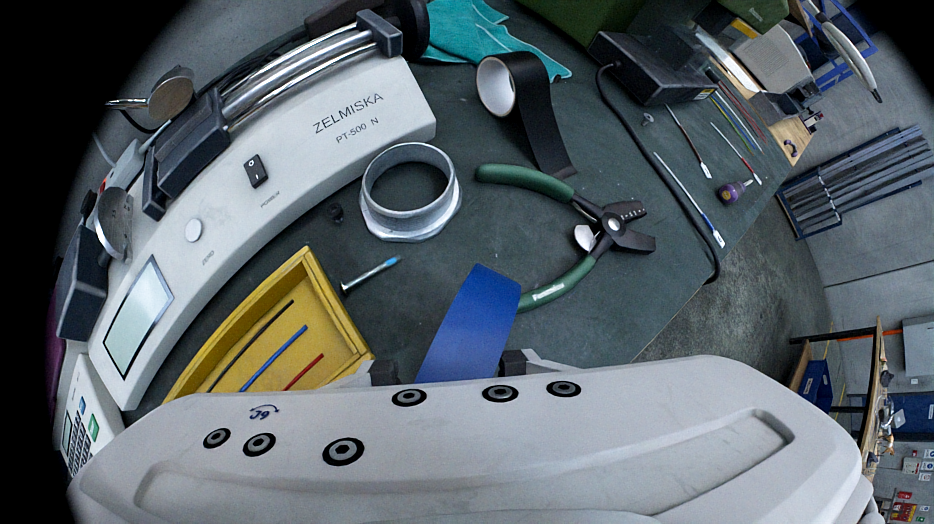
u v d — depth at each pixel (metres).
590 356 0.254
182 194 0.100
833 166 1.341
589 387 0.072
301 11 0.158
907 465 1.315
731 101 0.430
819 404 1.548
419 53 0.170
